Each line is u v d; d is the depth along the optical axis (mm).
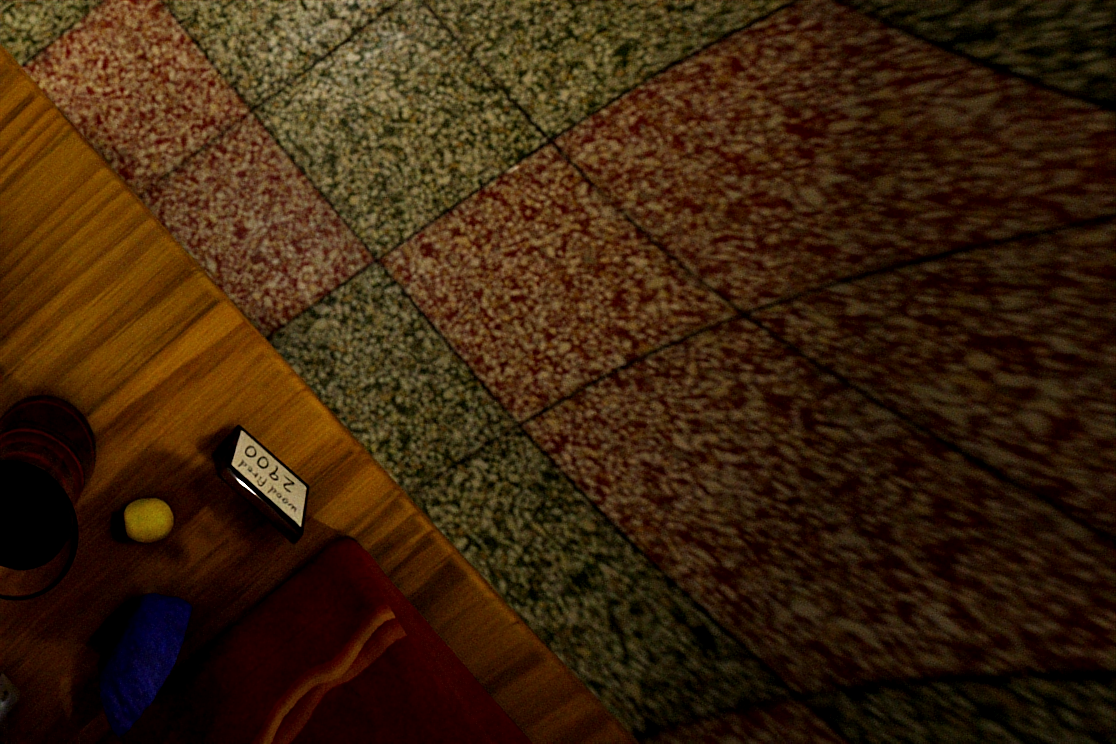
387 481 335
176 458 348
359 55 1032
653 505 968
